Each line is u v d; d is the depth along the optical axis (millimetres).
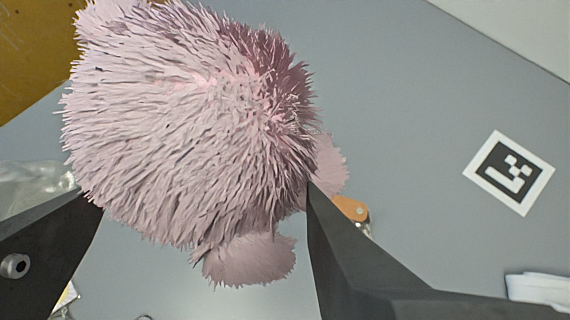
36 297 99
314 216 102
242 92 85
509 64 614
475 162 541
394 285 71
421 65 613
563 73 594
